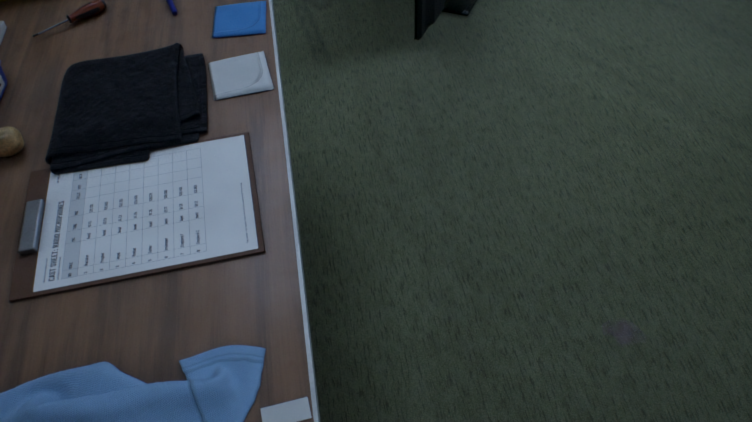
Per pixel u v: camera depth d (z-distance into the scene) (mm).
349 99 2047
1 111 965
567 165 1808
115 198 824
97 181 846
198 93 953
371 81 2102
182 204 812
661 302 1501
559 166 1807
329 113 2007
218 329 694
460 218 1701
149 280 742
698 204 1691
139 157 866
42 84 1003
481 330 1478
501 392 1377
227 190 824
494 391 1379
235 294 723
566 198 1728
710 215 1664
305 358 666
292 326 692
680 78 2036
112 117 895
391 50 2208
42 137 918
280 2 2444
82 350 684
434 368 1422
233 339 685
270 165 856
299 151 1901
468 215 1706
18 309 723
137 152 870
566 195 1735
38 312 719
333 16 2363
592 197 1726
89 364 673
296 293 720
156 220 796
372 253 1639
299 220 1724
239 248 761
